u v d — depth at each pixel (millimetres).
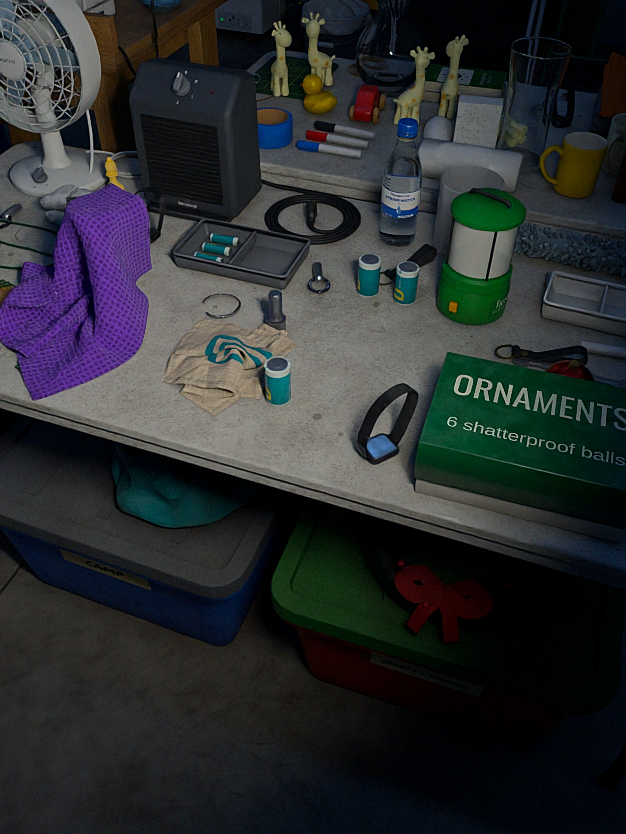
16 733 1443
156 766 1402
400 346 1109
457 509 894
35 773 1391
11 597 1654
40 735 1441
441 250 1279
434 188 1447
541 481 830
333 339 1120
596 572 863
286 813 1346
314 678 1527
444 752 1424
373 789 1376
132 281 1126
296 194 1429
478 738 1443
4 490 1453
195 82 1227
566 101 1750
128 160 1522
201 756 1415
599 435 858
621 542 862
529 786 1382
